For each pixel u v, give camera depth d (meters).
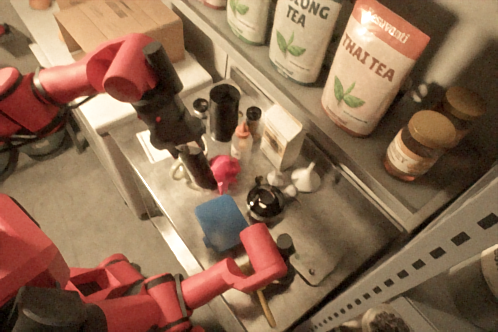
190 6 0.930
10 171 2.040
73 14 1.266
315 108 0.752
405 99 0.793
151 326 0.703
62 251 1.813
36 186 2.012
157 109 0.628
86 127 1.581
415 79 0.776
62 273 0.657
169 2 1.611
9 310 0.545
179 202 1.095
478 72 0.658
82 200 1.988
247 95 1.386
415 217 0.993
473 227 0.285
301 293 0.968
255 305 0.939
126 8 1.313
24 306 0.504
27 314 0.491
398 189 0.651
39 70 0.639
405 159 0.612
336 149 0.694
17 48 1.831
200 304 0.759
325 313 0.659
